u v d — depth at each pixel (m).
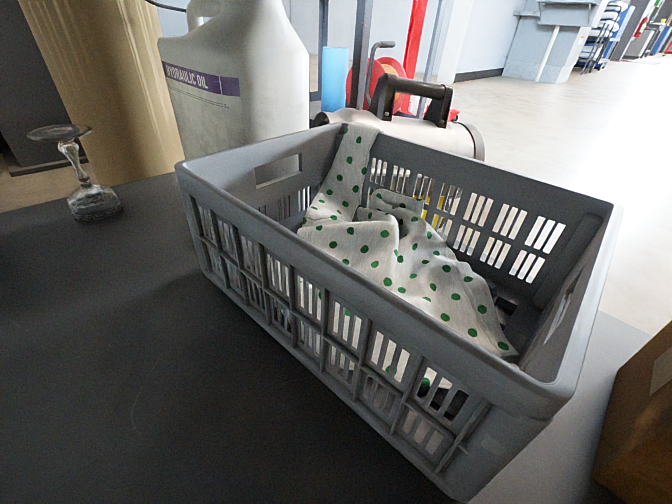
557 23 3.619
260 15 0.388
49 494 0.242
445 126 0.867
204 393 0.312
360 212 0.541
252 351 0.354
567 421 0.310
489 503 0.253
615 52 8.292
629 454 0.238
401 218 0.483
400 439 0.266
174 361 0.339
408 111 2.042
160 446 0.273
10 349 0.339
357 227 0.430
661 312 0.793
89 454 0.265
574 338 0.179
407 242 0.430
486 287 0.392
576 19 3.495
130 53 0.738
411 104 2.019
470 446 0.204
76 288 0.416
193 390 0.314
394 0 4.080
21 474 0.251
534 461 0.279
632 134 2.216
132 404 0.300
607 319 0.423
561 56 3.944
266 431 0.287
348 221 0.510
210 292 0.424
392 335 0.217
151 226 0.541
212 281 0.420
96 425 0.283
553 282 0.385
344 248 0.438
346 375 0.289
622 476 0.250
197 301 0.409
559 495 0.260
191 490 0.249
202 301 0.410
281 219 0.510
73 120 0.808
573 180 1.467
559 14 3.578
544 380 0.176
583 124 2.378
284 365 0.342
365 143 0.492
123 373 0.324
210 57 0.394
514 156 1.697
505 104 2.834
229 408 0.302
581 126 2.323
